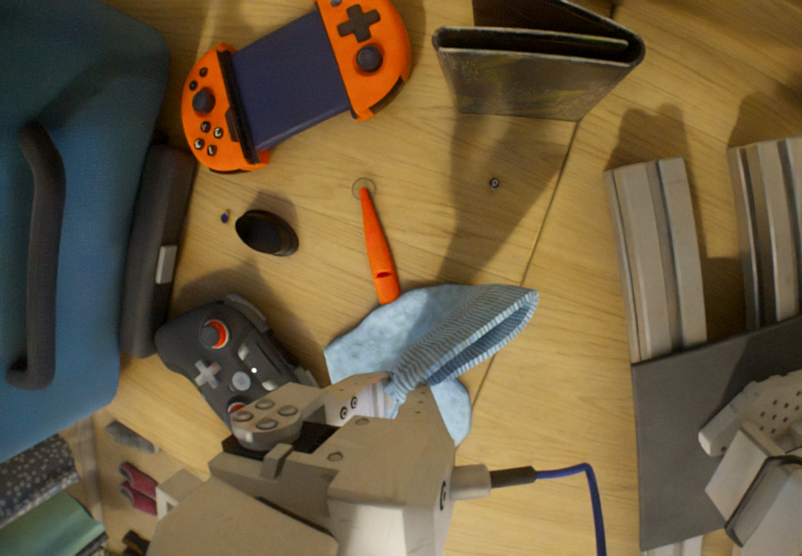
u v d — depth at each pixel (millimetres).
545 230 256
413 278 266
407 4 249
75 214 201
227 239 277
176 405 299
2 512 621
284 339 280
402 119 257
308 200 268
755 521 135
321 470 90
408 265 266
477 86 190
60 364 209
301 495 85
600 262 254
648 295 214
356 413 151
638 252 212
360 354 261
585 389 263
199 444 301
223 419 249
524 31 142
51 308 163
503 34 146
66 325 210
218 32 263
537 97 200
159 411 302
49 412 201
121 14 198
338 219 268
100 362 250
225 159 241
